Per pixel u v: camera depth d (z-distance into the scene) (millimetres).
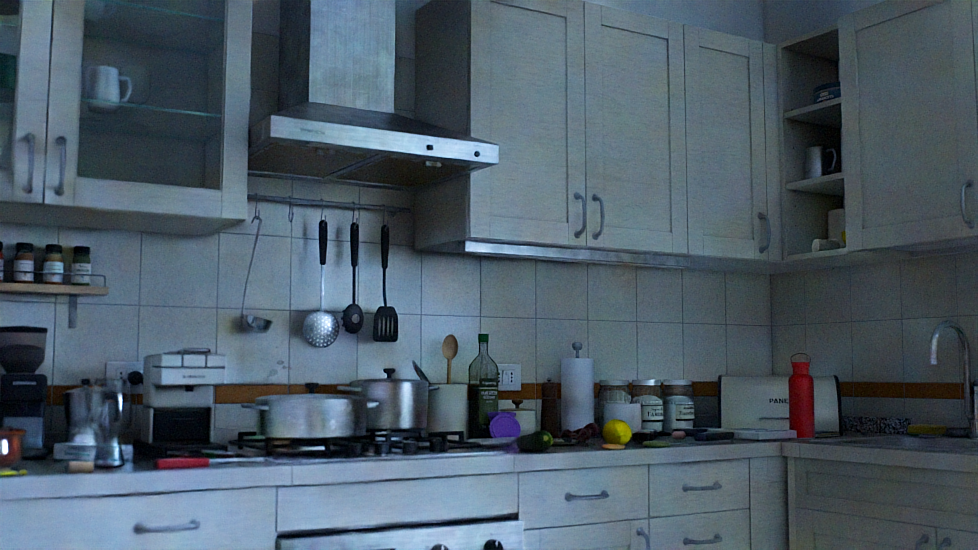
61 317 2496
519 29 2868
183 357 2312
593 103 2971
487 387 2931
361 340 2900
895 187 2915
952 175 2758
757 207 3278
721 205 3209
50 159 2199
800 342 3611
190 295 2663
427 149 2500
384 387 2648
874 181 2979
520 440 2586
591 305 3323
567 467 2511
